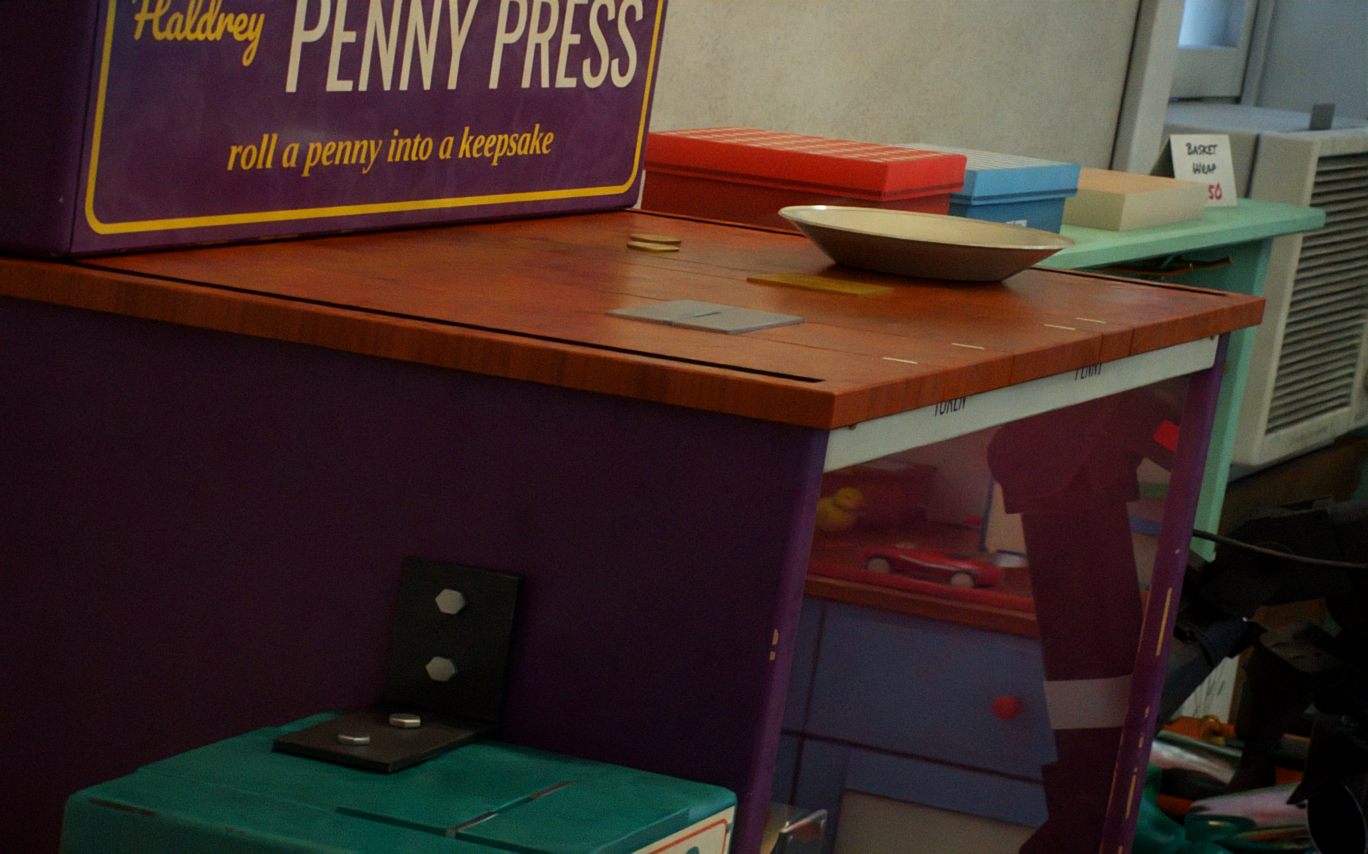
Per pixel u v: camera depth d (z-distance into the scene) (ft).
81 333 4.288
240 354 4.203
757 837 4.069
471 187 5.214
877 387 3.984
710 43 7.148
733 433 3.964
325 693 4.225
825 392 3.879
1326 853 7.602
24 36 4.258
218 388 4.222
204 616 4.277
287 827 3.645
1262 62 12.210
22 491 4.355
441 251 4.873
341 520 4.182
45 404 4.323
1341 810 7.604
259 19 4.579
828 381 3.958
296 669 4.236
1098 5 9.288
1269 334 10.317
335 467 4.174
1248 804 7.517
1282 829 7.430
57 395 4.314
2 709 4.415
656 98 6.979
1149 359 5.043
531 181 5.384
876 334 4.438
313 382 4.169
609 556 4.048
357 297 4.274
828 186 6.161
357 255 4.720
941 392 4.181
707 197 6.259
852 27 7.804
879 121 8.079
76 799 3.696
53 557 4.351
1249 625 7.436
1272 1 12.154
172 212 4.499
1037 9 8.867
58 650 4.369
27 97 4.269
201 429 4.240
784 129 7.593
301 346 4.169
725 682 4.013
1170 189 7.925
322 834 3.632
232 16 4.519
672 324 4.318
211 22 4.478
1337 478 12.610
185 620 4.289
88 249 4.348
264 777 3.841
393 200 5.011
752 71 7.369
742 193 6.235
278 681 4.249
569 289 4.581
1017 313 4.839
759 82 7.415
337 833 3.641
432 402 4.110
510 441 4.077
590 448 4.038
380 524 4.161
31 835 4.425
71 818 3.697
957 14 8.369
